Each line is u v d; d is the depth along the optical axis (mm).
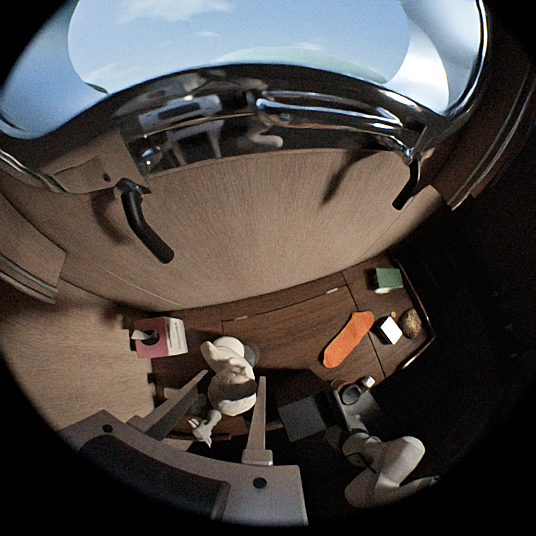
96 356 147
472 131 124
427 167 201
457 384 408
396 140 132
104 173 76
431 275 660
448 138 152
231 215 169
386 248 587
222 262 249
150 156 85
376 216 285
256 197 159
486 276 569
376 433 233
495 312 410
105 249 140
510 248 412
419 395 543
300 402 181
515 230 370
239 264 272
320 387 213
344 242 339
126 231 134
